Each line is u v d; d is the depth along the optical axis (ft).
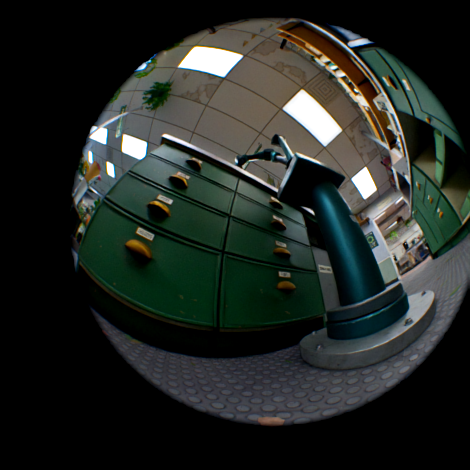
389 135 3.292
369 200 11.592
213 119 5.401
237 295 1.100
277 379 0.347
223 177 2.005
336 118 5.730
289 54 2.359
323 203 1.713
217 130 6.021
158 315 0.505
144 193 0.910
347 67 1.381
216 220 1.462
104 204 0.419
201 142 6.386
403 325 0.297
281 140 3.102
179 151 1.604
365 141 6.725
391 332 0.327
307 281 1.851
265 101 5.017
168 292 0.691
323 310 1.659
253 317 1.039
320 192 1.841
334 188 1.842
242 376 0.366
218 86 3.756
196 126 5.446
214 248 1.248
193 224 1.222
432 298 0.251
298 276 1.797
